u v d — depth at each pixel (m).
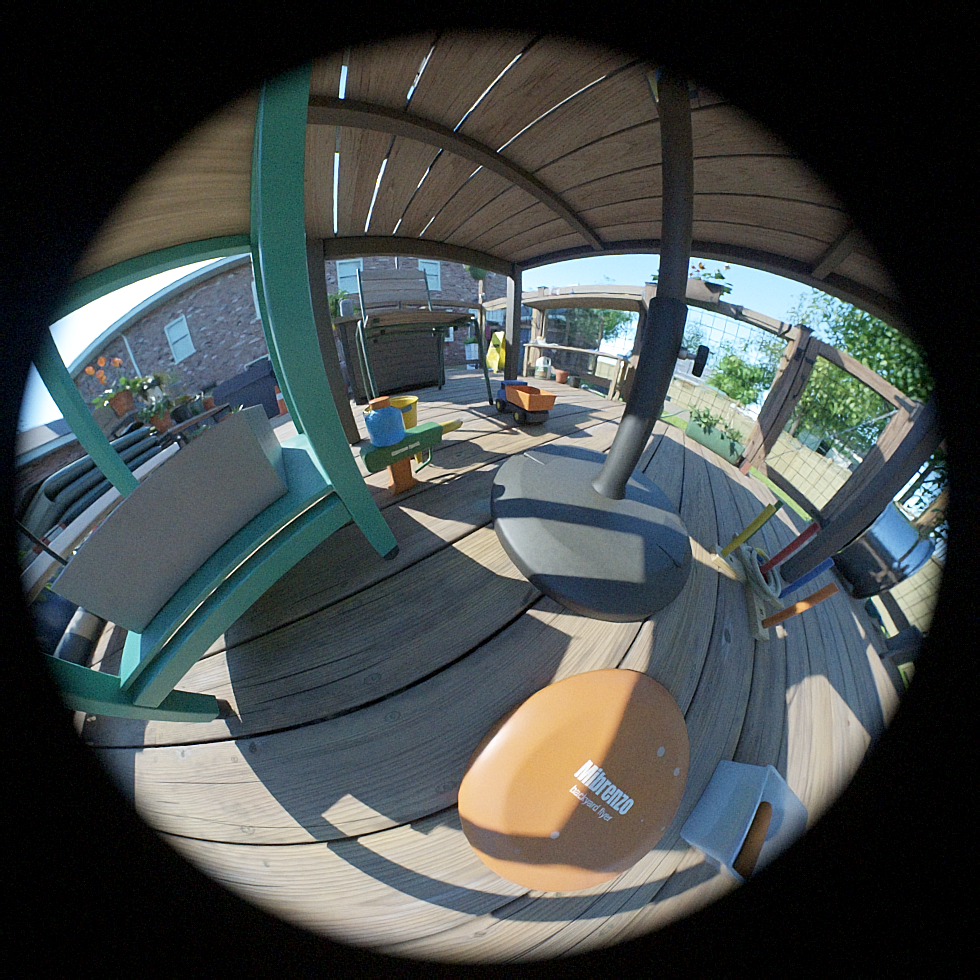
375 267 3.231
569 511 0.254
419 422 0.679
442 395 1.055
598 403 1.106
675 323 0.089
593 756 0.051
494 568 0.247
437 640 0.173
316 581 0.208
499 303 1.851
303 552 0.130
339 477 0.144
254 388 1.395
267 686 0.072
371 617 0.185
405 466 0.338
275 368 0.187
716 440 0.660
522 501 0.277
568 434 0.610
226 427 0.065
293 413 0.263
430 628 0.184
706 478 0.438
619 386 1.279
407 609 0.199
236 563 0.075
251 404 1.475
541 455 0.373
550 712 0.095
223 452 0.068
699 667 0.087
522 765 0.057
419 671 0.144
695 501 0.339
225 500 0.078
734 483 0.430
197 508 0.052
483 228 0.226
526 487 0.298
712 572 0.184
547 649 0.163
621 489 0.261
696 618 0.140
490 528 0.300
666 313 0.089
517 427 0.628
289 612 0.161
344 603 0.192
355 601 0.197
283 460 0.202
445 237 0.262
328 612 0.178
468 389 1.191
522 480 0.313
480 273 1.491
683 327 0.088
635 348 1.027
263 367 1.329
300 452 0.216
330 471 0.134
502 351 2.171
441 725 0.101
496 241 0.292
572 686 0.115
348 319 0.668
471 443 0.528
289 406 0.249
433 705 0.117
